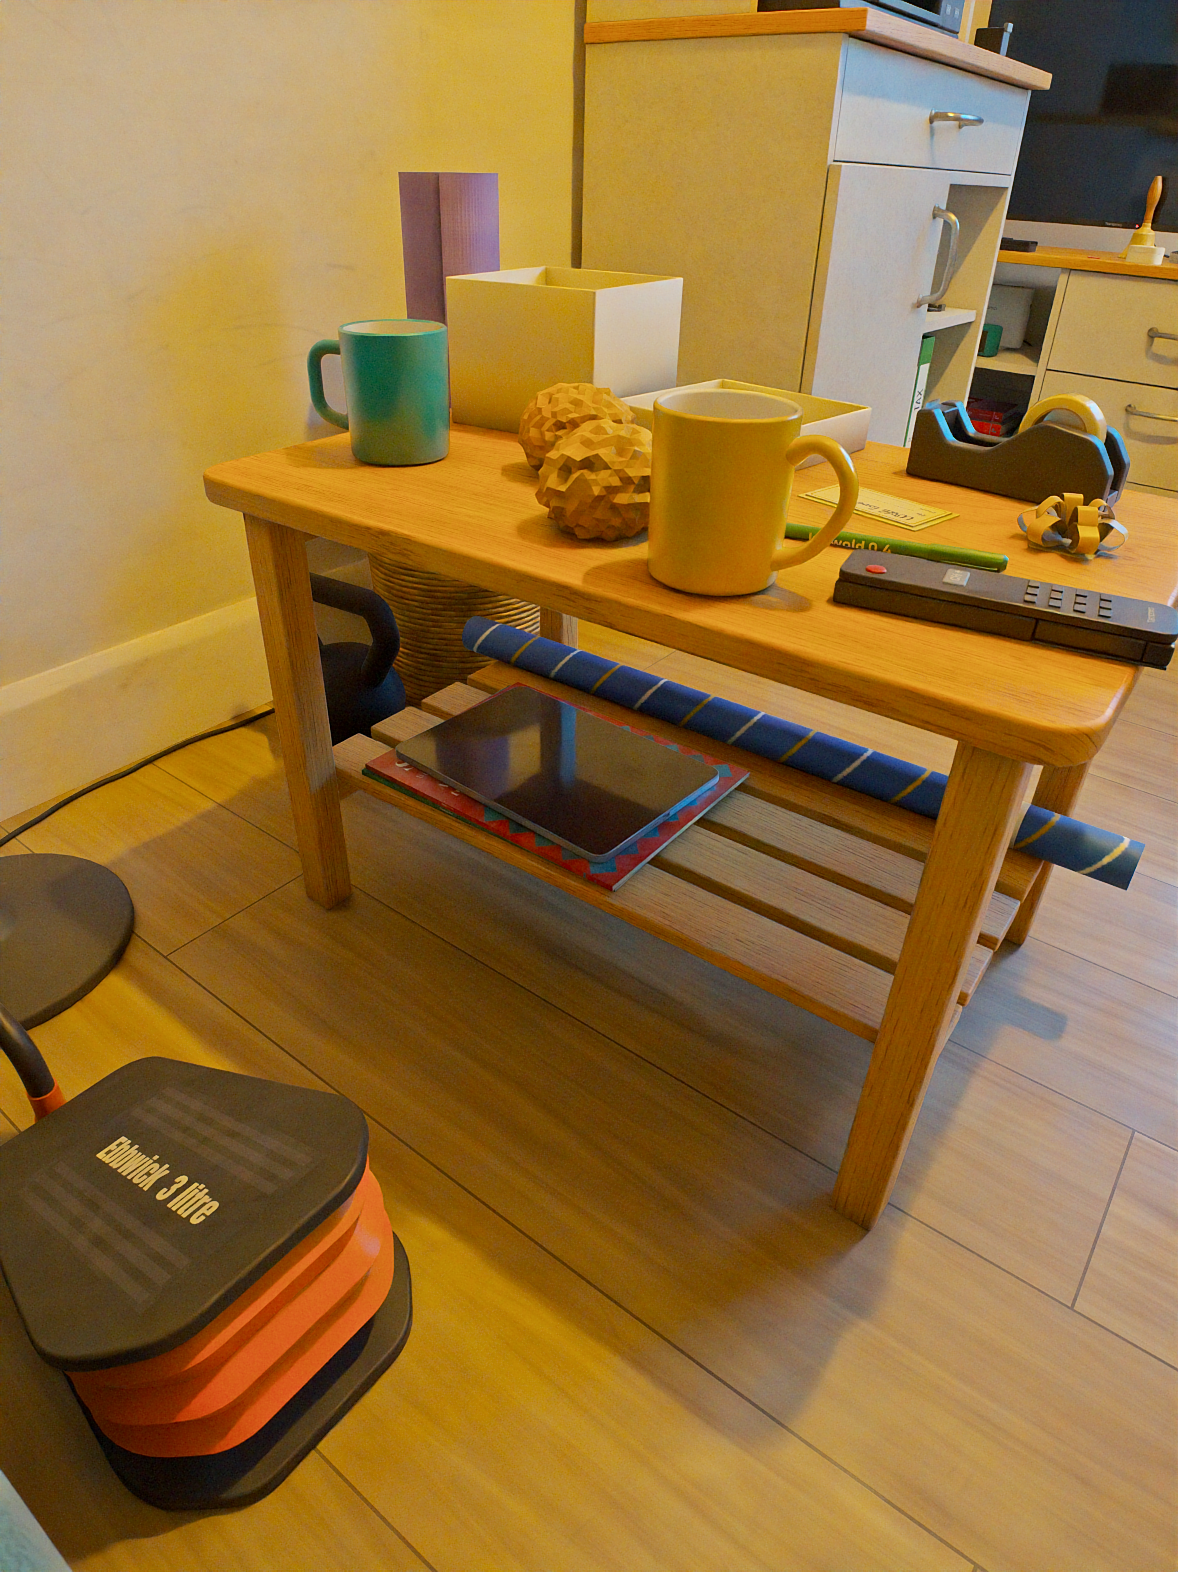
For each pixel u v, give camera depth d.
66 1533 0.500
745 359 1.365
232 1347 0.485
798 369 1.324
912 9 1.258
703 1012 0.839
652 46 1.254
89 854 1.004
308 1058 0.785
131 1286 0.485
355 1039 0.804
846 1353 0.595
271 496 0.676
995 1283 0.635
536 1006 0.840
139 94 0.913
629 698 0.970
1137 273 1.904
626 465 0.577
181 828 1.047
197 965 0.871
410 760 0.863
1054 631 0.483
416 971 0.873
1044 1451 0.547
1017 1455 0.546
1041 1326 0.610
